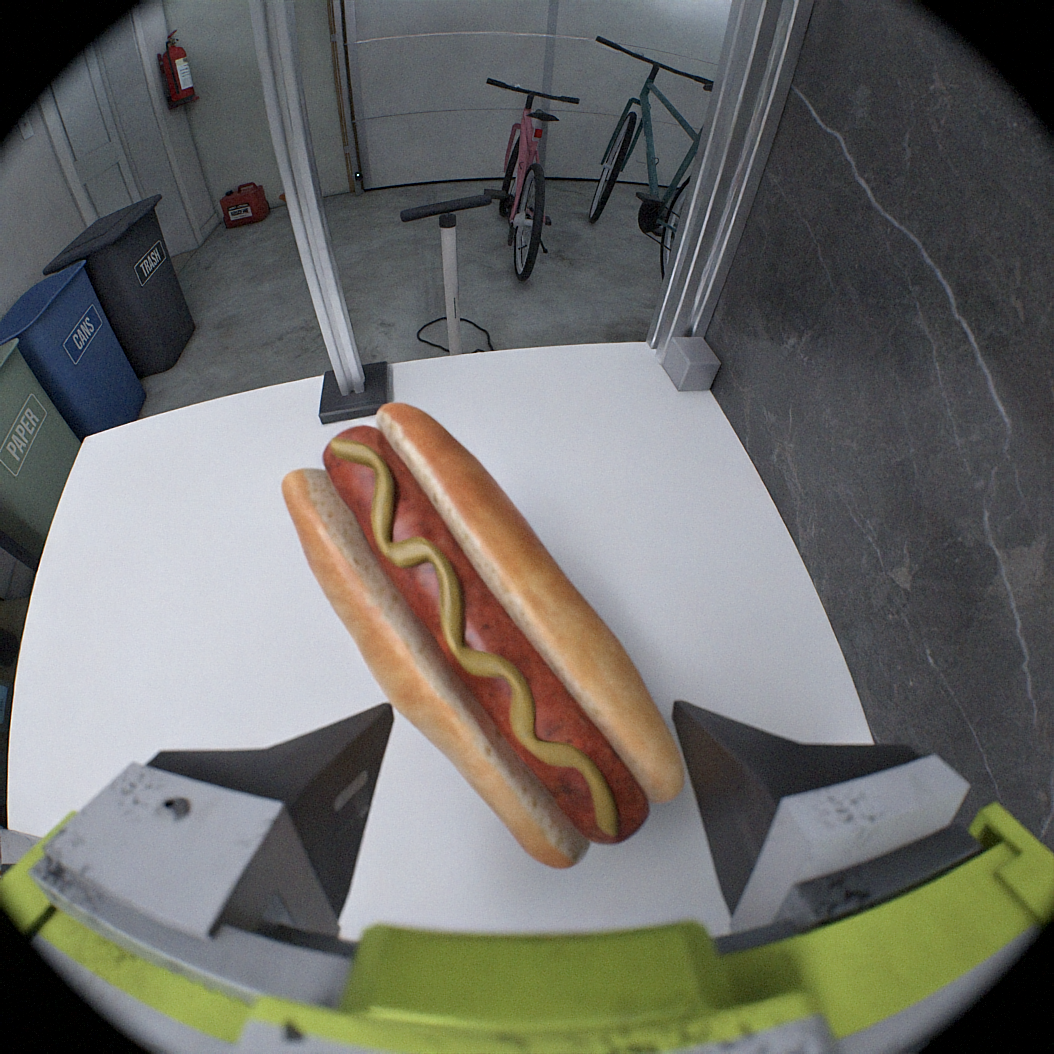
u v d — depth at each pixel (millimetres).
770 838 60
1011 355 127
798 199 232
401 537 118
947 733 181
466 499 123
